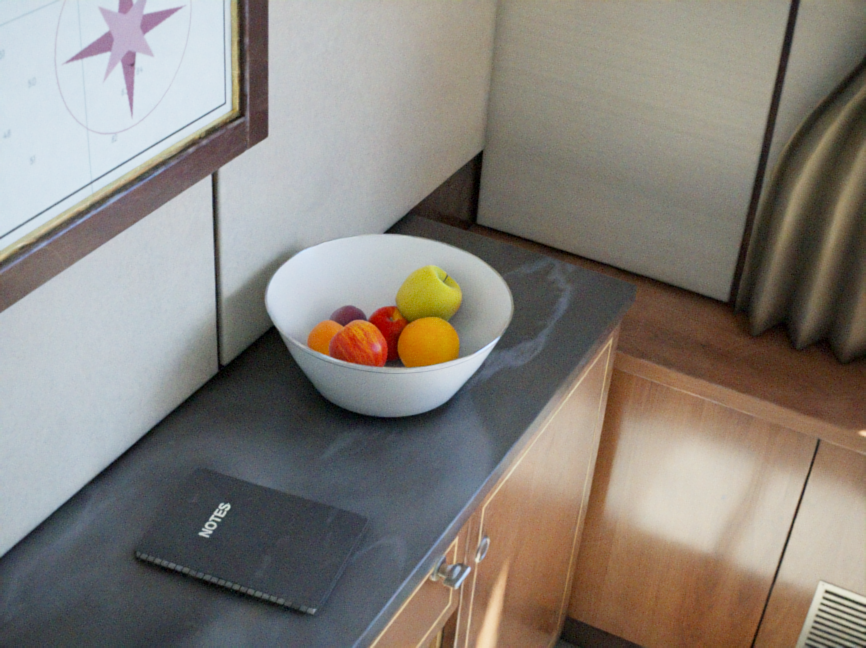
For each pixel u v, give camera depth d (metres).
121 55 1.188
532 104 2.052
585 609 2.243
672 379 1.901
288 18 1.466
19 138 1.099
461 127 2.023
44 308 1.238
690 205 1.992
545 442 1.674
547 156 2.084
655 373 1.912
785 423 1.834
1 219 1.112
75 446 1.358
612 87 1.964
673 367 1.898
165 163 1.290
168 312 1.441
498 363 1.639
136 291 1.371
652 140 1.972
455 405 1.562
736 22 1.808
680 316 2.016
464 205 2.168
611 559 2.154
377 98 1.732
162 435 1.490
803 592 1.977
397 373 1.423
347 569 1.320
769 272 1.902
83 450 1.374
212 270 1.497
